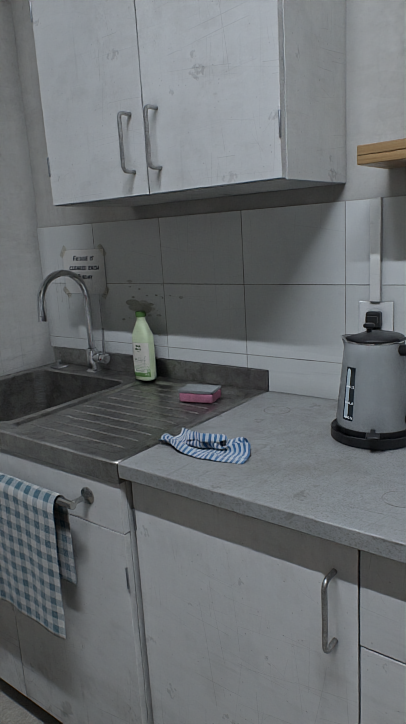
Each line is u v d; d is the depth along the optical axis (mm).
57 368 2068
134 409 1538
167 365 1824
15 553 1354
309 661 997
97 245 1914
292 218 1457
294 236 1464
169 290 1761
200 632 1155
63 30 1405
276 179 1160
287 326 1532
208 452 1179
